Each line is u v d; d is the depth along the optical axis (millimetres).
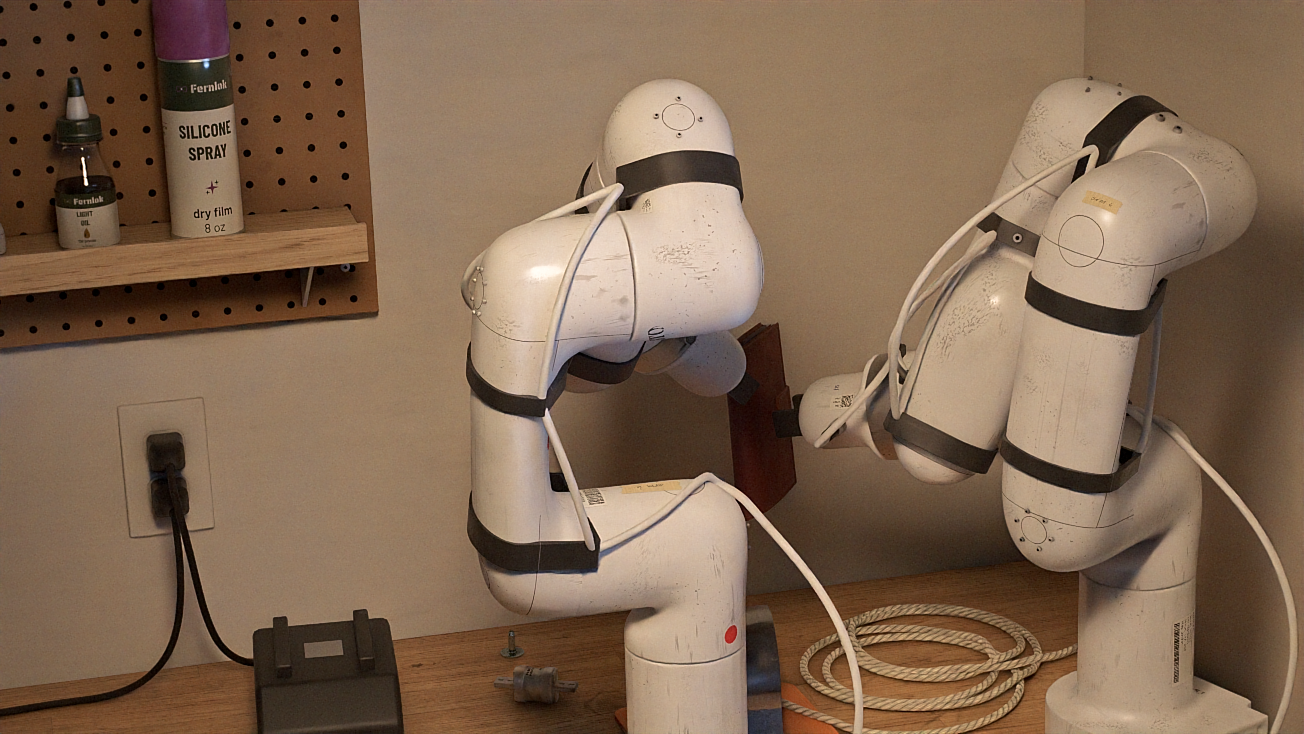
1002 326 1778
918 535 2371
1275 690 2043
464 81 2152
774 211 2249
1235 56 1997
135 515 2183
